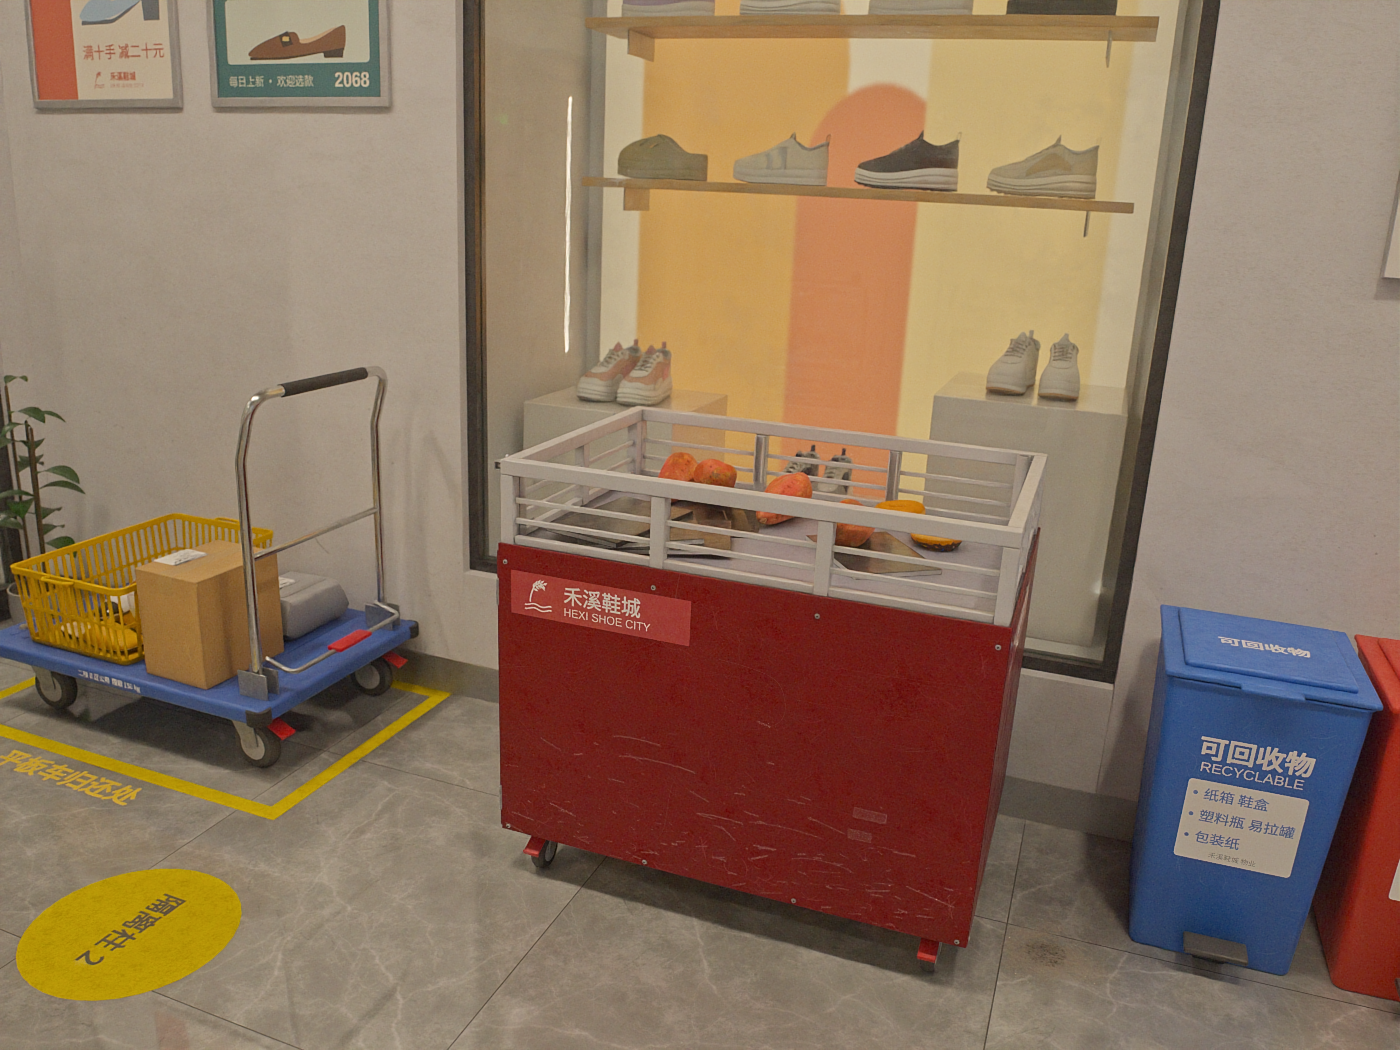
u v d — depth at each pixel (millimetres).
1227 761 1878
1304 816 1858
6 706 2731
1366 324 1969
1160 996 1901
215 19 2661
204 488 3076
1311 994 1913
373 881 2128
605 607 1931
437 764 2576
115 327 3043
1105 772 2362
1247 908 1943
